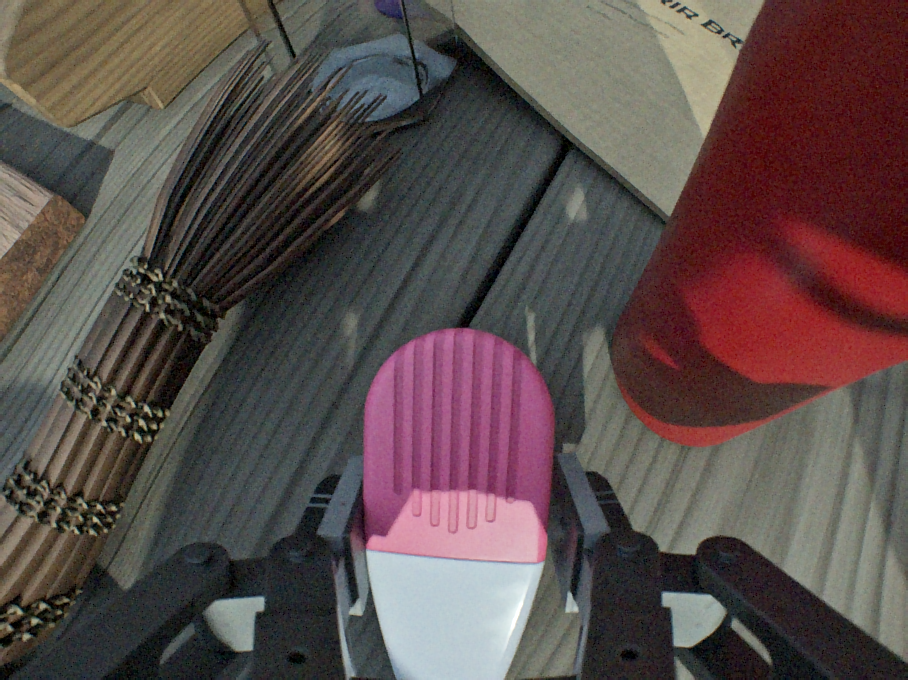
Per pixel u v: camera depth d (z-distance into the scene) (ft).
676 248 0.277
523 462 0.309
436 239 0.547
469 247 0.539
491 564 0.318
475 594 0.321
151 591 0.212
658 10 0.656
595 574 0.239
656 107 0.569
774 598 0.194
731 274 0.218
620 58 0.608
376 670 0.391
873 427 0.413
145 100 0.710
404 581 0.327
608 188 0.554
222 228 0.447
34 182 0.593
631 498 0.428
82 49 0.538
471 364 0.308
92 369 0.369
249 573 0.261
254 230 0.408
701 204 0.231
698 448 0.436
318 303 0.533
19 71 0.494
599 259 0.521
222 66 0.741
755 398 0.273
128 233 0.615
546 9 0.660
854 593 0.361
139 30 0.592
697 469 0.429
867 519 0.382
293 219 0.498
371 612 0.413
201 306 0.433
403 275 0.535
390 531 0.325
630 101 0.574
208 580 0.228
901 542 0.371
